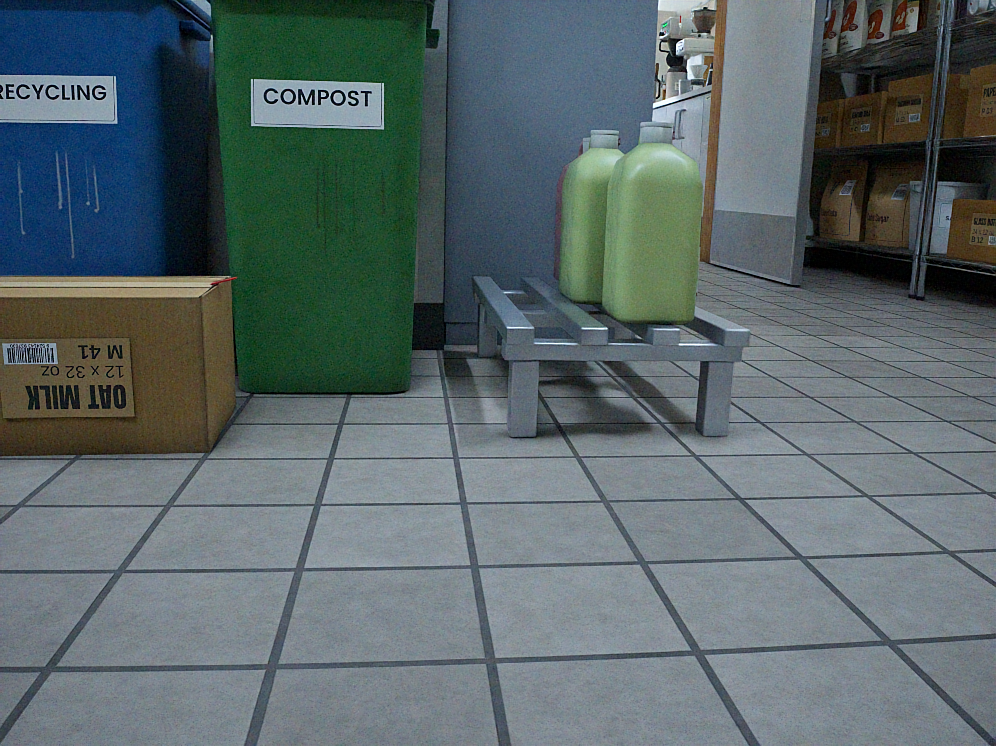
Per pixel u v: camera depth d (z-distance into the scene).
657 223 1.137
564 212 1.426
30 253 1.275
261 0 1.221
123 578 0.723
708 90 4.466
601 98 1.762
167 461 1.030
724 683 0.593
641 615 0.688
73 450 1.040
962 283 3.365
